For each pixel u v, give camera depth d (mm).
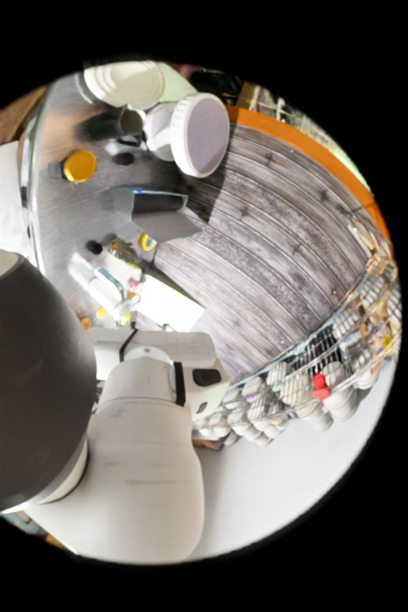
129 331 233
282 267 439
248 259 527
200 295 772
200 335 228
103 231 450
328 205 175
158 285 857
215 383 123
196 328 898
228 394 853
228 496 438
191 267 727
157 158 349
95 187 309
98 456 60
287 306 485
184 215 576
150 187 443
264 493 264
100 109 112
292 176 221
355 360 135
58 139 134
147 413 88
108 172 296
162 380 117
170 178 466
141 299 994
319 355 321
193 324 889
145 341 211
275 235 401
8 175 178
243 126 192
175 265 781
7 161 139
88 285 572
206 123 165
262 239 446
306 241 320
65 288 482
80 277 510
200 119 149
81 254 446
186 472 53
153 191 409
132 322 282
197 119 147
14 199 253
